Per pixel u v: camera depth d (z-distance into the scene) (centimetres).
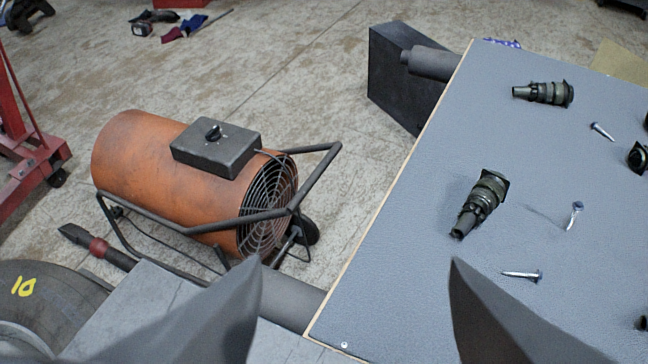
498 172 49.7
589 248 45.4
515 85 68.9
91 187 175.5
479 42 79.6
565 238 46.6
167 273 35.9
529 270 43.9
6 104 160.5
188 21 278.4
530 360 7.3
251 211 126.8
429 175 54.4
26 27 304.5
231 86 225.4
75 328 94.4
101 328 32.1
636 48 259.5
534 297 41.6
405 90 184.8
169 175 116.8
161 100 219.5
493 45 78.8
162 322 8.7
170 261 148.2
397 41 178.9
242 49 254.3
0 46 141.1
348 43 254.9
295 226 146.0
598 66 227.7
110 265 147.0
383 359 38.0
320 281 141.6
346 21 277.2
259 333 32.0
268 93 219.2
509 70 72.3
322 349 31.0
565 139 58.9
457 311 11.1
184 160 114.3
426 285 43.4
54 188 175.8
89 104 221.5
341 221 159.2
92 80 240.0
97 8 327.7
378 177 174.6
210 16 293.0
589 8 305.9
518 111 63.7
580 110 64.0
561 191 51.8
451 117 62.8
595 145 57.9
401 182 53.7
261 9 296.6
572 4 309.2
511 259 45.0
